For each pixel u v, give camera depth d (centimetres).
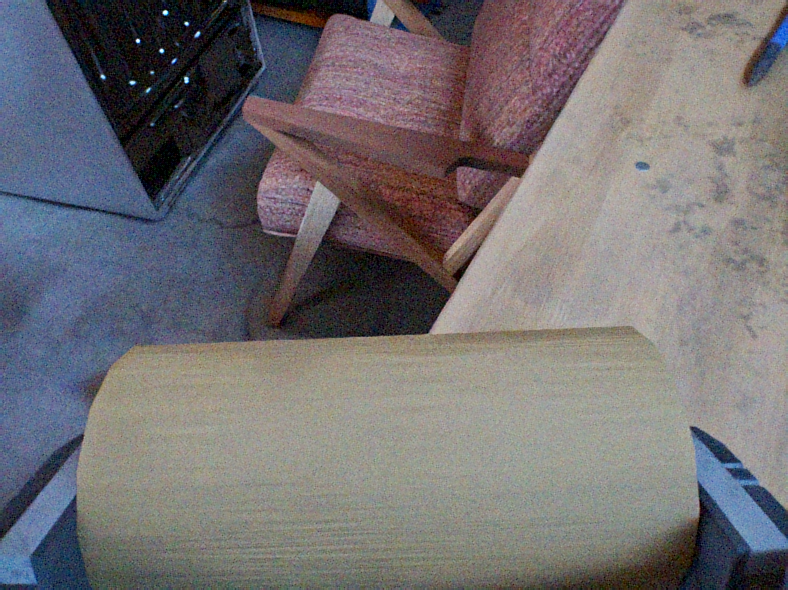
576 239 30.2
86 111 128.3
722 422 23.9
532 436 7.2
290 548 7.2
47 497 7.4
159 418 7.5
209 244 154.8
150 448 7.3
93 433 7.5
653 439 7.2
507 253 29.9
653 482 7.1
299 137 92.3
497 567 7.3
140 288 147.2
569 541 7.2
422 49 129.9
